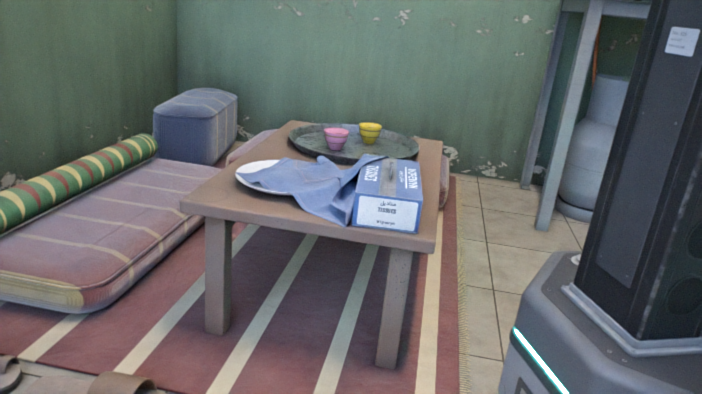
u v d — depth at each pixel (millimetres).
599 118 1830
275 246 1482
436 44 2154
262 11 2226
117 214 1341
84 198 1413
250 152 1273
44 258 1102
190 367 989
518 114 2192
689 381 702
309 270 1376
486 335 1194
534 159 2193
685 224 685
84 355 989
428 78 2204
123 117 2018
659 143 710
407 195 920
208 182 1059
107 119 1921
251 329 1117
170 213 1384
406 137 1483
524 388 884
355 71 2244
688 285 726
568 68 2101
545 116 2176
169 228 1331
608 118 1811
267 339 1091
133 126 2096
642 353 741
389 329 1013
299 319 1168
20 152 1534
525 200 2077
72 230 1233
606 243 806
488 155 2268
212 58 2329
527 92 2157
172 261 1346
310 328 1141
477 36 2118
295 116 2353
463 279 1424
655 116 718
